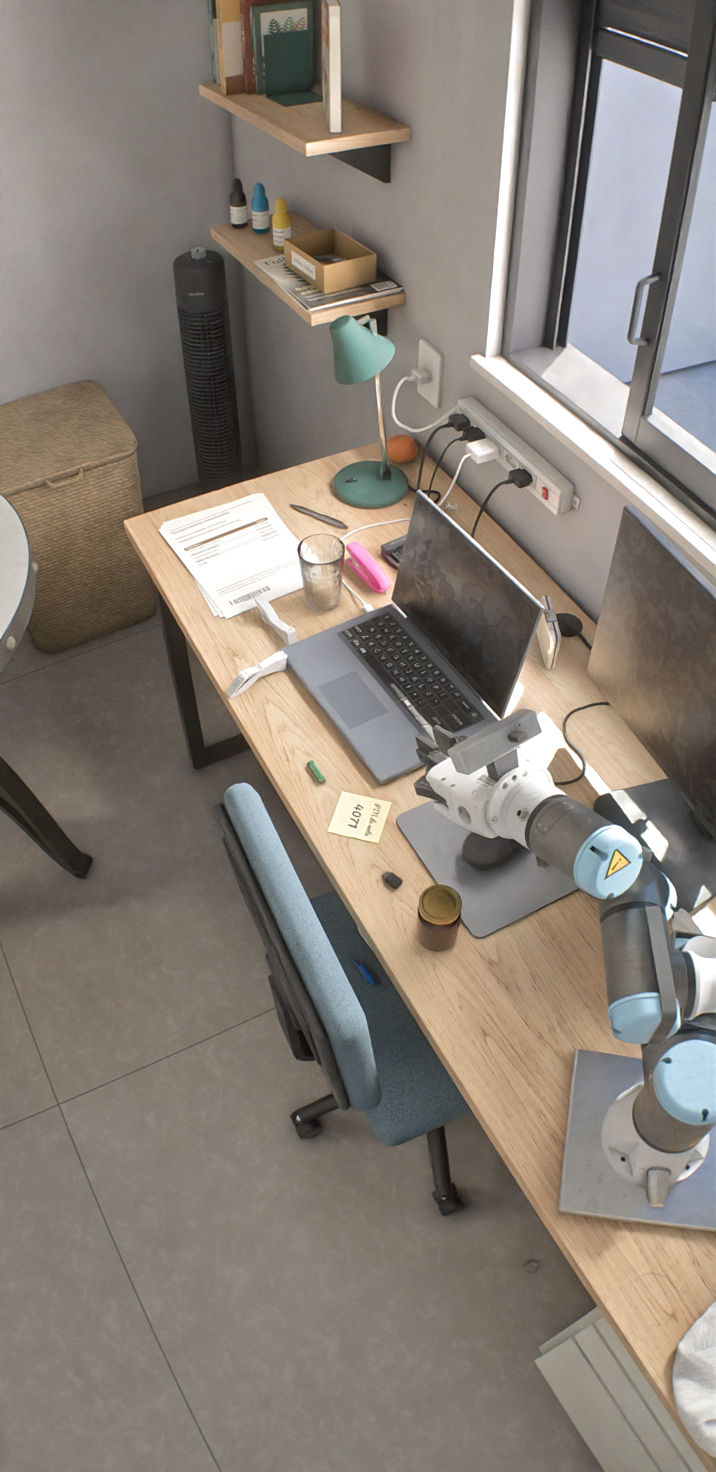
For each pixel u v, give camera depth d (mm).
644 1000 827
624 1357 1082
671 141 2992
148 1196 1779
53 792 2407
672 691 1300
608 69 2691
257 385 2877
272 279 1944
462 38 1409
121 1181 1796
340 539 1865
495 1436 1497
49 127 2113
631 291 3397
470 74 1434
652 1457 1145
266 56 1729
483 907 1355
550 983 1284
